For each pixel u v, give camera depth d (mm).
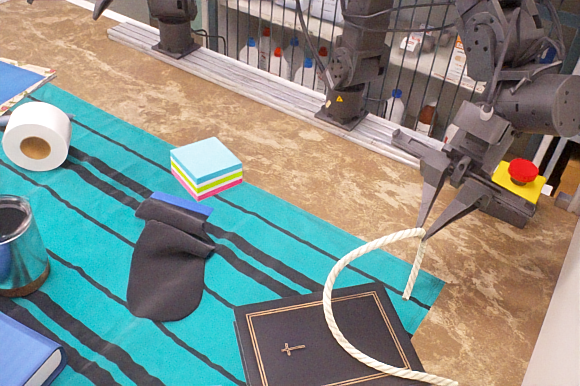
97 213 740
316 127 932
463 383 584
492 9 550
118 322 611
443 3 670
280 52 1804
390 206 793
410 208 792
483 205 584
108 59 1060
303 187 811
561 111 519
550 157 1563
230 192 791
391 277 690
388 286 679
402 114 1853
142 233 689
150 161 831
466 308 661
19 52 1059
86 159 822
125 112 927
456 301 668
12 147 760
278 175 828
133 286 648
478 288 686
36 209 733
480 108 501
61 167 806
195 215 746
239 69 1023
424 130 1828
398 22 1846
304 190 806
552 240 761
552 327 569
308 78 1998
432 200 583
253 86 982
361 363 558
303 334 580
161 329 604
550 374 462
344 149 890
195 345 597
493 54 558
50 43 1094
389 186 827
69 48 1083
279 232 737
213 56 1056
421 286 682
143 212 730
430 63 1637
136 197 769
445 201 809
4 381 505
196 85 1008
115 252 689
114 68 1035
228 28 2017
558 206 815
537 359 565
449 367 598
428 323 641
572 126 531
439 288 681
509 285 693
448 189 831
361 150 891
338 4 1766
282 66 2034
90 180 789
